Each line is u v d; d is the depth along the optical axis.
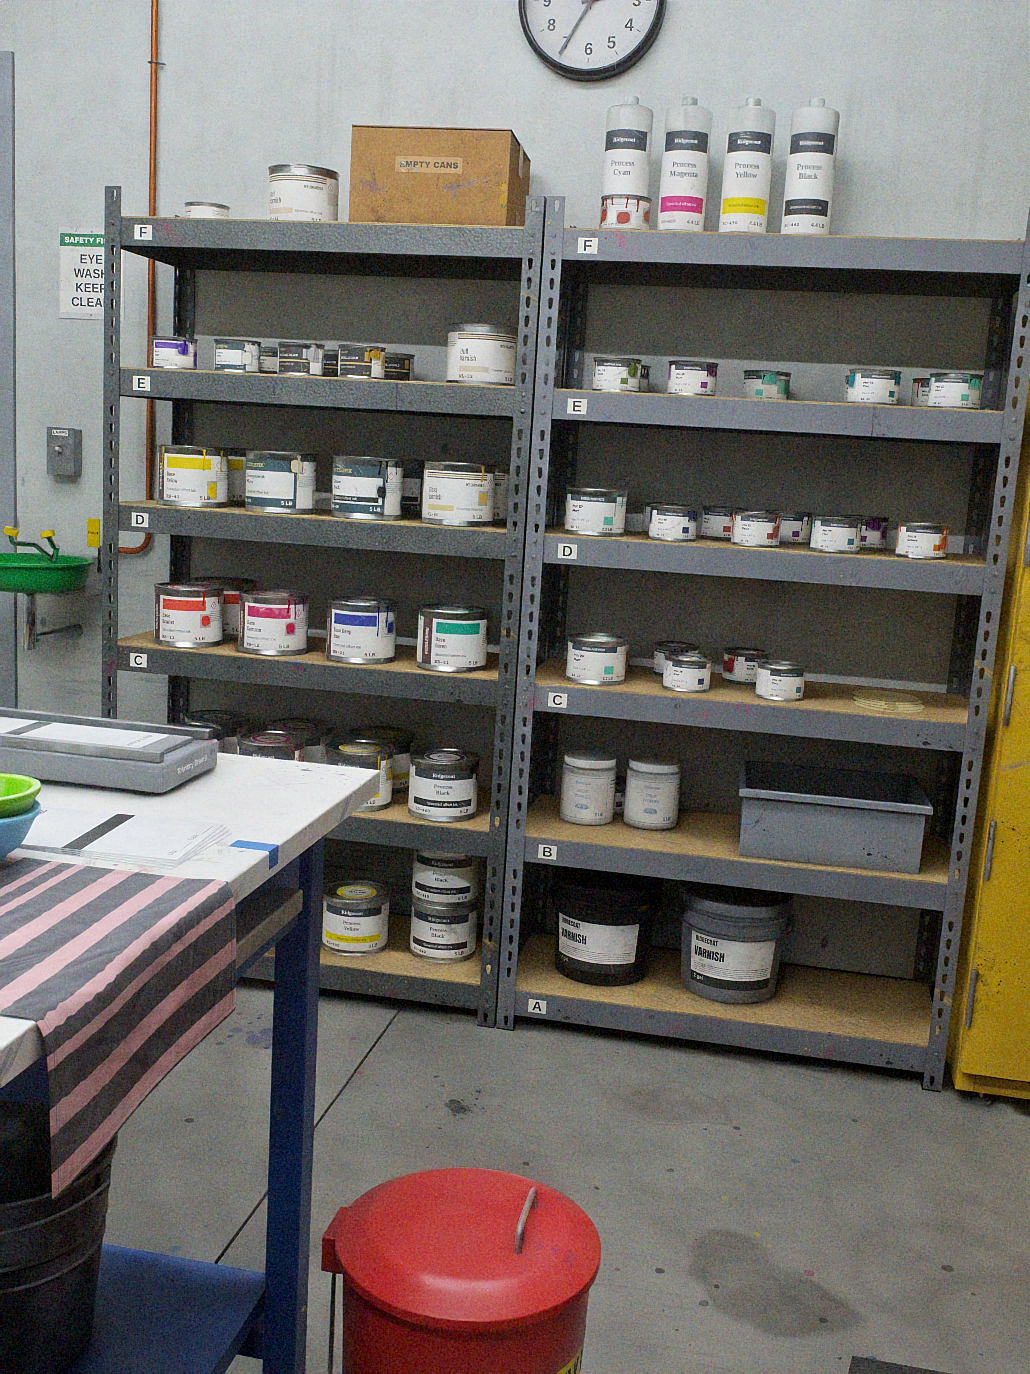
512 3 3.047
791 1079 2.876
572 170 3.079
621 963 3.052
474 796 3.055
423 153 2.801
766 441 3.088
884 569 2.712
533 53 3.055
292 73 3.172
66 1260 1.525
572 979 3.085
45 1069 1.120
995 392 2.965
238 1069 2.770
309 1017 1.665
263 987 3.191
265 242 2.861
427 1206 1.617
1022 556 2.615
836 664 3.136
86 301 3.362
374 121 3.151
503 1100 2.706
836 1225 2.329
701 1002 3.005
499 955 3.023
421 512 3.153
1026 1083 2.777
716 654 3.189
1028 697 2.616
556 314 2.760
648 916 3.063
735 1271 2.178
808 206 2.809
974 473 3.001
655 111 3.022
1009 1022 2.724
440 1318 1.449
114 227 2.920
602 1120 2.648
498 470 3.060
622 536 2.882
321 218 2.971
